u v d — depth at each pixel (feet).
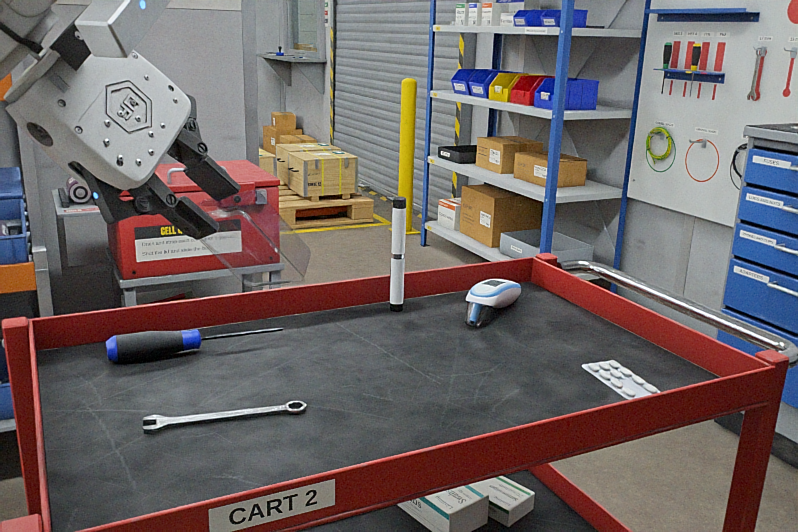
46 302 6.136
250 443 2.329
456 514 3.502
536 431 2.239
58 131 1.701
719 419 8.031
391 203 17.810
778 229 7.572
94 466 2.186
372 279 3.503
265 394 2.641
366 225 15.756
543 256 3.848
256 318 3.302
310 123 23.645
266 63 25.076
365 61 19.051
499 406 2.605
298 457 2.261
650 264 11.203
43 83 1.674
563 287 3.683
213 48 8.680
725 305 7.646
